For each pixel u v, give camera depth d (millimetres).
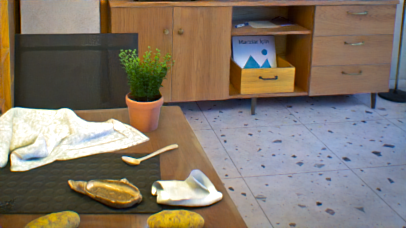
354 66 3423
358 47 3404
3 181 1064
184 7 3148
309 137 3087
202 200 994
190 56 3208
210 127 3205
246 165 2723
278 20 3659
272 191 2467
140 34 3128
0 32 2341
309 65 3385
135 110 1324
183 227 900
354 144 3001
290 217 2253
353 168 2710
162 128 1365
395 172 2672
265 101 3678
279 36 3736
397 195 2446
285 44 3754
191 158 1199
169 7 3132
